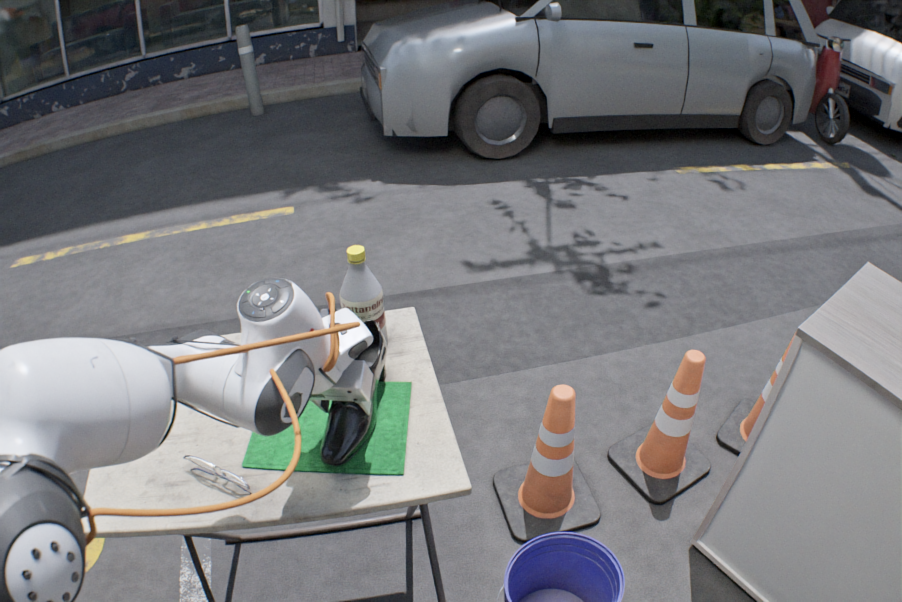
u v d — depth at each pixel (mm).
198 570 1109
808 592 1101
